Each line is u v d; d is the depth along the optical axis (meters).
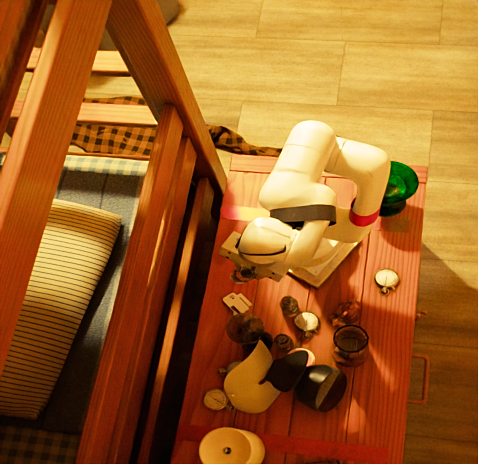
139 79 1.597
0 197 0.904
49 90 0.972
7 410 1.616
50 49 0.986
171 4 2.621
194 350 1.698
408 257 1.730
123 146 2.471
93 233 1.742
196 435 1.621
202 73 2.593
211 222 2.362
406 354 1.642
